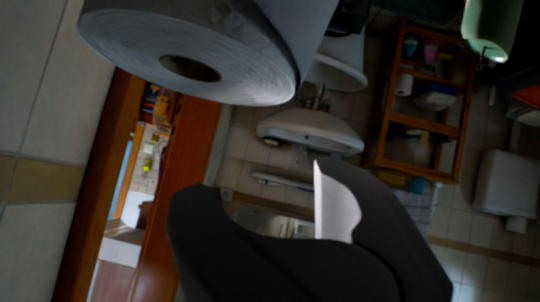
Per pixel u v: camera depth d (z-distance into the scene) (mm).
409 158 2161
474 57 1952
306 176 2130
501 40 168
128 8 158
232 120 2155
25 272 399
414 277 96
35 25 327
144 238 1378
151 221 1386
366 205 128
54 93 383
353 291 93
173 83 272
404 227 115
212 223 128
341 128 1741
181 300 1806
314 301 92
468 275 2089
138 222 2303
